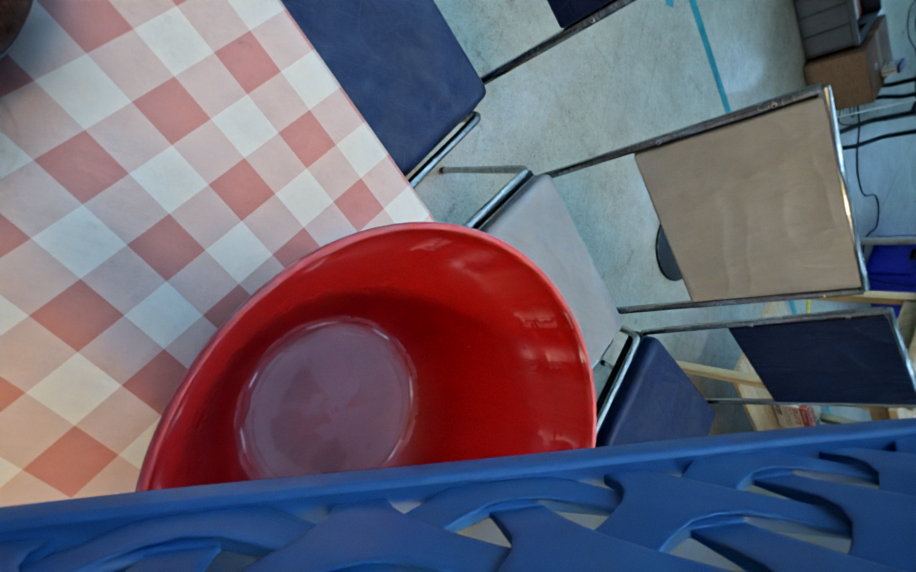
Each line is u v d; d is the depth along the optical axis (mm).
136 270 307
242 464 341
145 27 304
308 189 369
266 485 57
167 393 321
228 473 328
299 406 368
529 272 308
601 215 1727
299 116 362
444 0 1299
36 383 282
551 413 368
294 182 362
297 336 363
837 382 1097
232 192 338
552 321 338
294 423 366
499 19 1412
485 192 1414
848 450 69
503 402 394
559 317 332
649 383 1147
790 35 2555
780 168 745
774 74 2474
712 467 63
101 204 295
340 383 386
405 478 58
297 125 361
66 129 284
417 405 425
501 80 1428
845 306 3281
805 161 722
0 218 270
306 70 363
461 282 347
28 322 279
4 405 275
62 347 288
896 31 3555
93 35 289
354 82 681
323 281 320
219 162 332
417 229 253
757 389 1909
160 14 308
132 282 306
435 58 756
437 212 1320
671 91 1945
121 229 302
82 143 289
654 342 1162
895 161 3743
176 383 323
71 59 284
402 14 719
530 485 58
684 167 814
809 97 672
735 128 738
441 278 347
